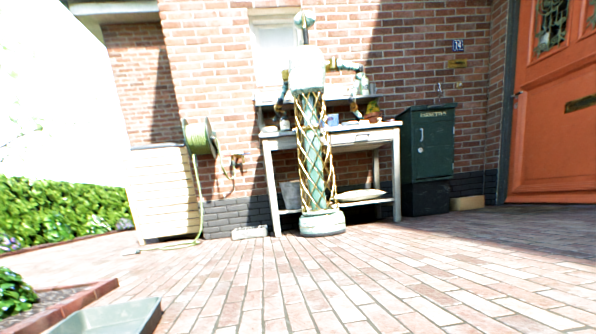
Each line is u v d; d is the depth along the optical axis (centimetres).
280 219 310.2
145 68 435.3
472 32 292.6
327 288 104.3
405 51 287.9
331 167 227.3
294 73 204.3
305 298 96.9
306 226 234.9
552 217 200.5
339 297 93.8
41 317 94.3
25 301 109.0
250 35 266.5
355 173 309.7
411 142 275.1
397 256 140.2
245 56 269.7
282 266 146.8
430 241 166.8
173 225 323.6
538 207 249.8
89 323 89.9
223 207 299.0
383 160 310.5
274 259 166.1
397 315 76.4
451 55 295.0
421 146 277.0
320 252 171.7
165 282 141.5
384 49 284.9
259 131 286.7
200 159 285.1
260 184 298.8
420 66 293.2
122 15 402.8
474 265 111.7
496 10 284.9
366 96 273.8
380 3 275.2
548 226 170.5
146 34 425.7
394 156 257.8
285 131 238.5
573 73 234.6
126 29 420.8
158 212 318.2
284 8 267.6
